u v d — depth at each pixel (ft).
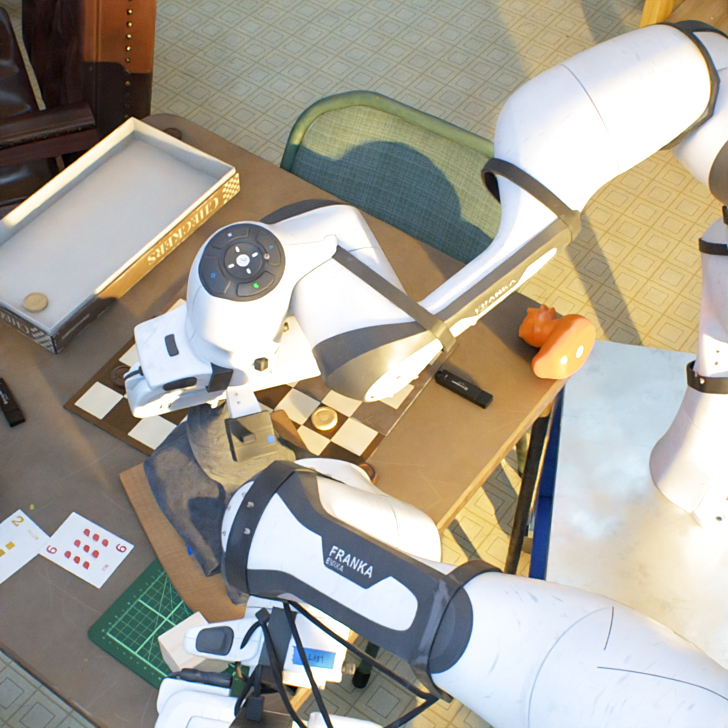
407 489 4.725
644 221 9.073
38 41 7.540
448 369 5.107
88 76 6.389
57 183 5.656
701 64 3.384
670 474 5.234
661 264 8.792
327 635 3.232
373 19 10.655
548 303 8.543
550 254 3.438
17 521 4.618
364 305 3.345
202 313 3.315
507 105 3.453
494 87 10.067
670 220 9.082
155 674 4.222
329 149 6.106
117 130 5.853
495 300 3.432
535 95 3.389
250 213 5.695
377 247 3.481
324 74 10.160
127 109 6.621
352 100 5.956
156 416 4.930
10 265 5.449
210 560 4.450
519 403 4.996
